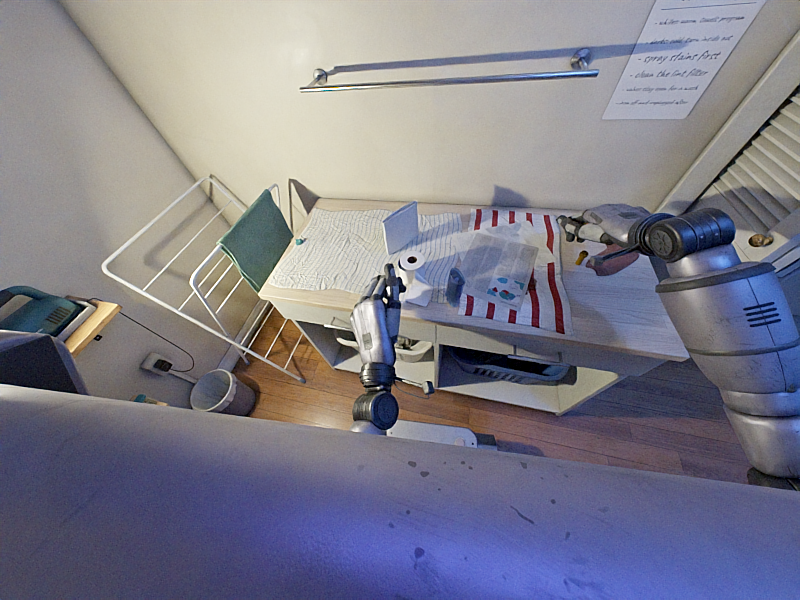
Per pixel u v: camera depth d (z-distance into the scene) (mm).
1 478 54
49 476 54
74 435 61
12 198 824
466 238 995
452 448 63
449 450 60
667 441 1248
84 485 52
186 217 1343
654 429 1281
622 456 1234
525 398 1371
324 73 853
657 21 616
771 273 427
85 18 889
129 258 1132
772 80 637
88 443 59
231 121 1064
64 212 934
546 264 884
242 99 984
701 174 823
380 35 751
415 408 1458
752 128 712
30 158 849
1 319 830
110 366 1111
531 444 1302
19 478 54
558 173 935
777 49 611
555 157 897
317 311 984
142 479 52
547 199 1020
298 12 752
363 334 690
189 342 1434
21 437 61
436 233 1031
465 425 1382
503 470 53
